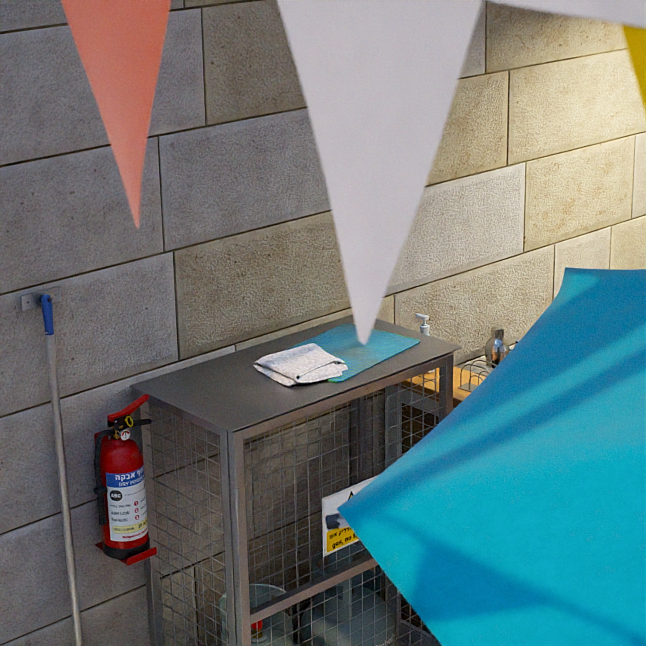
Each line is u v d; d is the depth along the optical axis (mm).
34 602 4005
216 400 3924
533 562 1292
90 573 4118
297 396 3941
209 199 4095
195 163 4031
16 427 3828
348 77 781
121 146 985
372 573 4587
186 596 4393
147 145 3905
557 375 1744
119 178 3868
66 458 3964
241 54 4050
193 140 4007
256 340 4343
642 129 5428
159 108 3903
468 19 708
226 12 3979
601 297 2009
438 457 1538
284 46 4149
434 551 1338
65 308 3849
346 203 805
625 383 1649
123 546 3983
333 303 4527
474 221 4892
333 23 781
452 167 4756
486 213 4924
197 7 3915
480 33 4696
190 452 4268
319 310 4493
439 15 721
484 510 1374
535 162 5041
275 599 4016
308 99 815
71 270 3833
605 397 1616
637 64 639
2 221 3654
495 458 1483
